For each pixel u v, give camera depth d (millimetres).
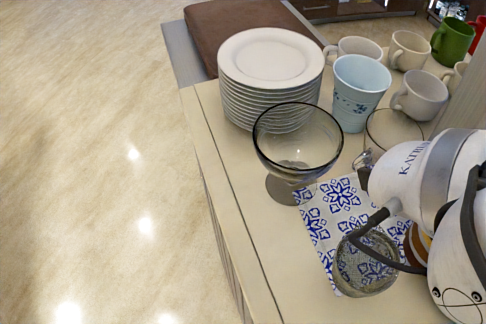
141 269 1282
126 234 1379
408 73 490
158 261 1303
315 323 332
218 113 526
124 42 2311
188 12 860
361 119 459
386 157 222
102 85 2006
